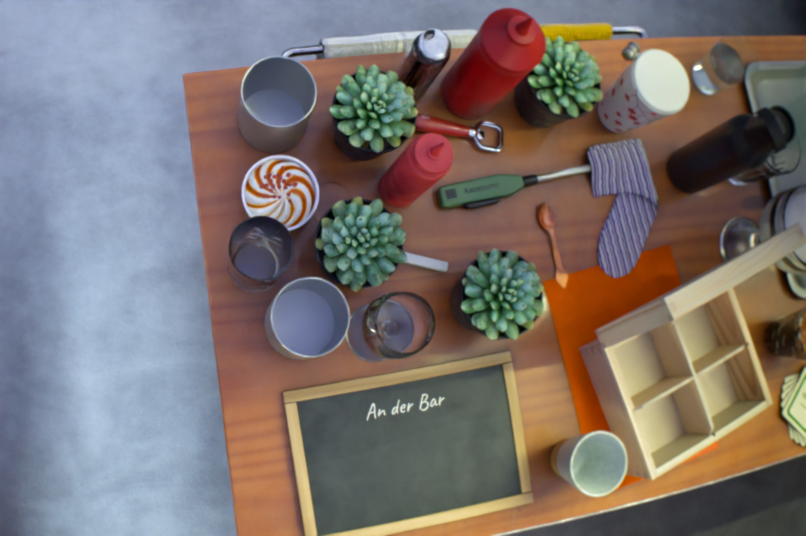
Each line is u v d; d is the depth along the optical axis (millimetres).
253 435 974
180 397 1914
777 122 784
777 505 1863
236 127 1038
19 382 1916
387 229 908
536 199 1025
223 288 1003
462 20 2082
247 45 2063
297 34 2069
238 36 2067
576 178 1031
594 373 969
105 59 2054
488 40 862
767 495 1869
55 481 1877
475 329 913
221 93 1045
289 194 960
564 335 995
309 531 945
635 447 915
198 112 1041
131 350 1932
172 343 1935
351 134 940
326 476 959
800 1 2123
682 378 929
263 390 983
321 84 1049
